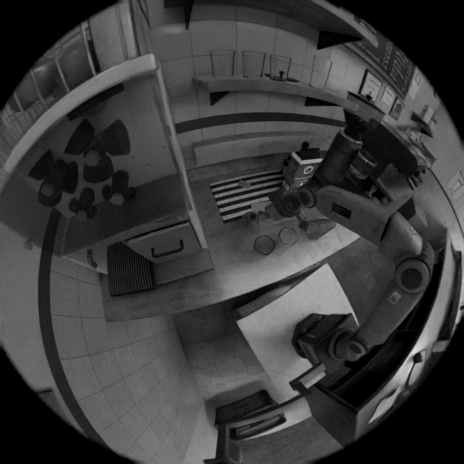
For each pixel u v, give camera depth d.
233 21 0.147
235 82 0.231
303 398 0.191
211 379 0.932
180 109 0.432
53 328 0.178
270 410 0.187
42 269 0.225
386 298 0.141
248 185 0.748
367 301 1.155
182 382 0.720
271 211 0.371
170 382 0.600
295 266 0.561
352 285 1.279
